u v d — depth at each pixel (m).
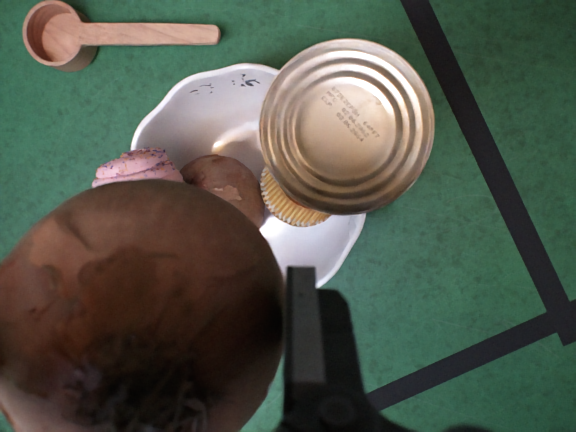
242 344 0.095
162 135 0.330
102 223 0.092
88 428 0.085
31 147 0.388
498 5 0.342
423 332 0.375
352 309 0.378
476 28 0.345
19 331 0.086
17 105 0.385
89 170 0.385
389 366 0.380
